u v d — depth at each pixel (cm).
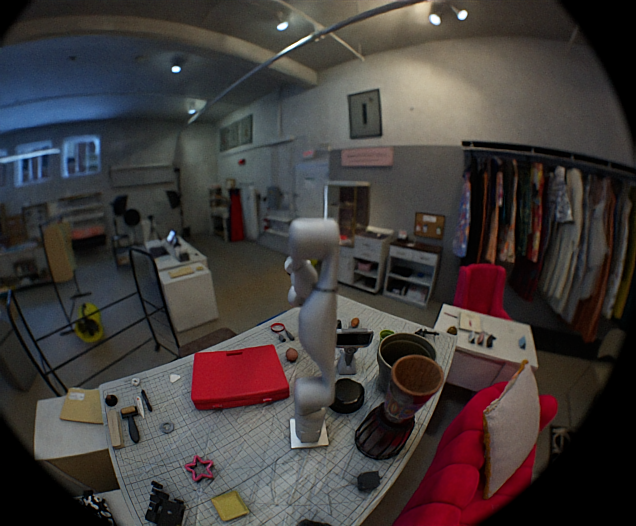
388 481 28.5
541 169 122.0
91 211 461.8
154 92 371.2
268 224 556.0
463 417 61.8
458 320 128.1
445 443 60.5
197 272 242.3
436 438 83.0
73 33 83.8
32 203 304.1
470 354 96.2
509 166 153.8
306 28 224.0
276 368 76.8
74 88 217.4
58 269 177.5
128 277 354.1
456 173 237.0
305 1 164.8
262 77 390.8
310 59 318.1
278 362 80.4
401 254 281.4
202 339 128.9
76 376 106.3
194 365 73.5
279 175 504.6
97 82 239.9
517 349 77.0
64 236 196.6
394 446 36.1
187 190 692.3
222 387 64.3
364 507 21.2
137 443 34.6
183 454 37.1
